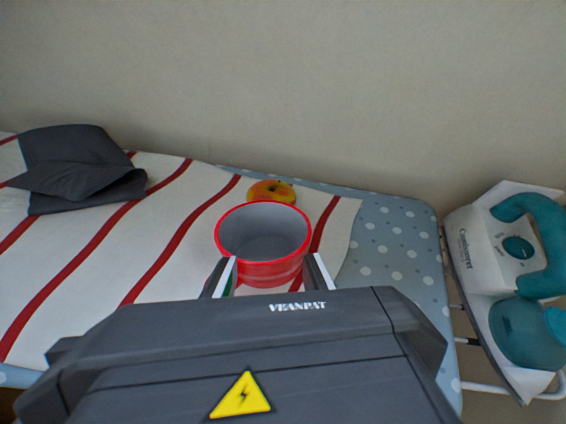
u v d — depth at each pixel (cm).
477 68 25.5
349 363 6.8
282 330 7.4
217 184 35.9
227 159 42.7
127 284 25.4
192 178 35.9
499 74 25.8
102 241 27.8
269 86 29.9
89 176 29.2
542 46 23.2
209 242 29.8
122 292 24.8
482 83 26.8
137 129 38.8
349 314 8.4
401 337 7.8
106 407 5.3
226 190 35.5
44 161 31.3
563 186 39.1
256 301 8.6
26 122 40.3
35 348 20.9
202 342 6.8
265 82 29.5
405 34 23.6
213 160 43.3
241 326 7.5
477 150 34.8
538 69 25.0
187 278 26.7
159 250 28.2
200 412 5.3
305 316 8.1
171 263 27.5
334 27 23.8
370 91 29.0
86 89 33.3
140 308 7.9
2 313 22.1
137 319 7.4
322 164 41.0
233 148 40.1
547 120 29.7
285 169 43.2
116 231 28.9
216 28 25.0
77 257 26.2
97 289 24.6
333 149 37.8
